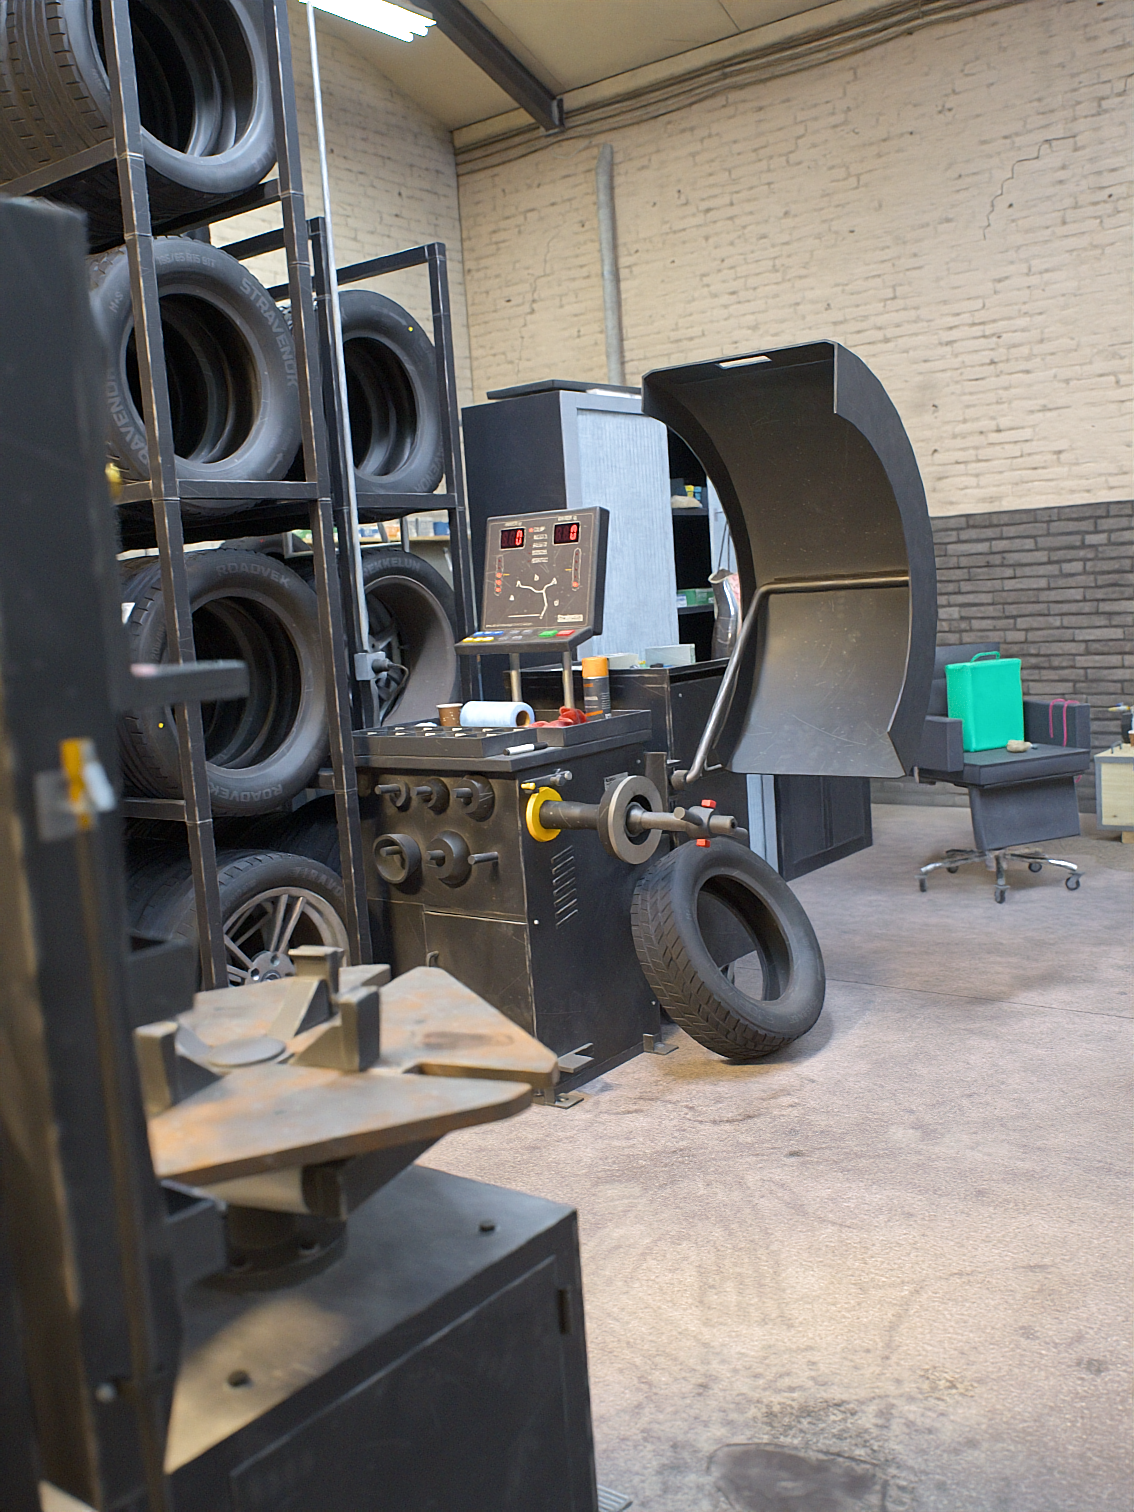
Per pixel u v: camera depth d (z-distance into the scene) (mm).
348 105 7655
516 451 4513
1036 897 5086
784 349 3236
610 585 4629
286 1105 1274
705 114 7308
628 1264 2569
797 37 6926
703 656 5517
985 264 6547
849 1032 3759
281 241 3696
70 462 847
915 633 3519
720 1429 2055
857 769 3607
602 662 3527
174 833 4466
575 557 3672
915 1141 3026
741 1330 2320
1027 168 6370
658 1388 2170
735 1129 3158
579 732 3428
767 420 3602
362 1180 1271
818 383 3403
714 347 7472
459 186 8355
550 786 3370
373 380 4154
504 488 4564
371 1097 1279
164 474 2975
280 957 3393
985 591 6772
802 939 3746
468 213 8341
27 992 845
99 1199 875
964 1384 2125
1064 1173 2821
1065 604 6551
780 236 7151
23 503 824
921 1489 1892
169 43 3475
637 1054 3689
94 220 3273
